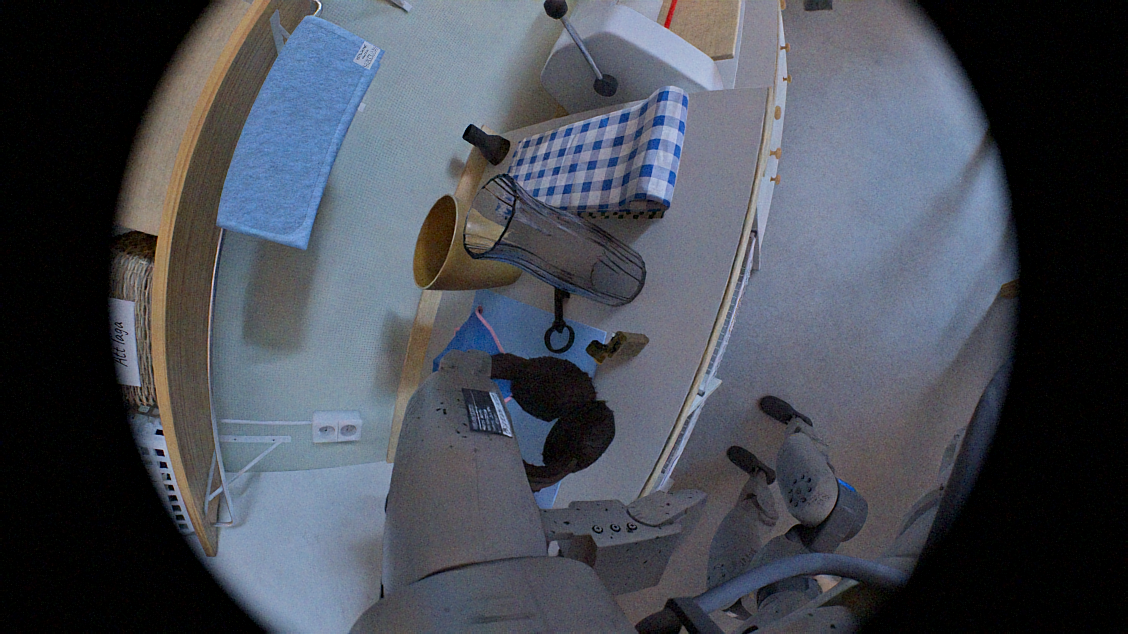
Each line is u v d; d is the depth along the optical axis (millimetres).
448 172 601
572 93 480
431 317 650
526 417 387
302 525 345
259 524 285
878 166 669
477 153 619
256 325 377
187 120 132
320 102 242
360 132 438
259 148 210
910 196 585
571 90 471
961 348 416
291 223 259
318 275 454
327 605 229
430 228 423
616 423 299
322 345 485
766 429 809
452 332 585
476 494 53
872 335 641
